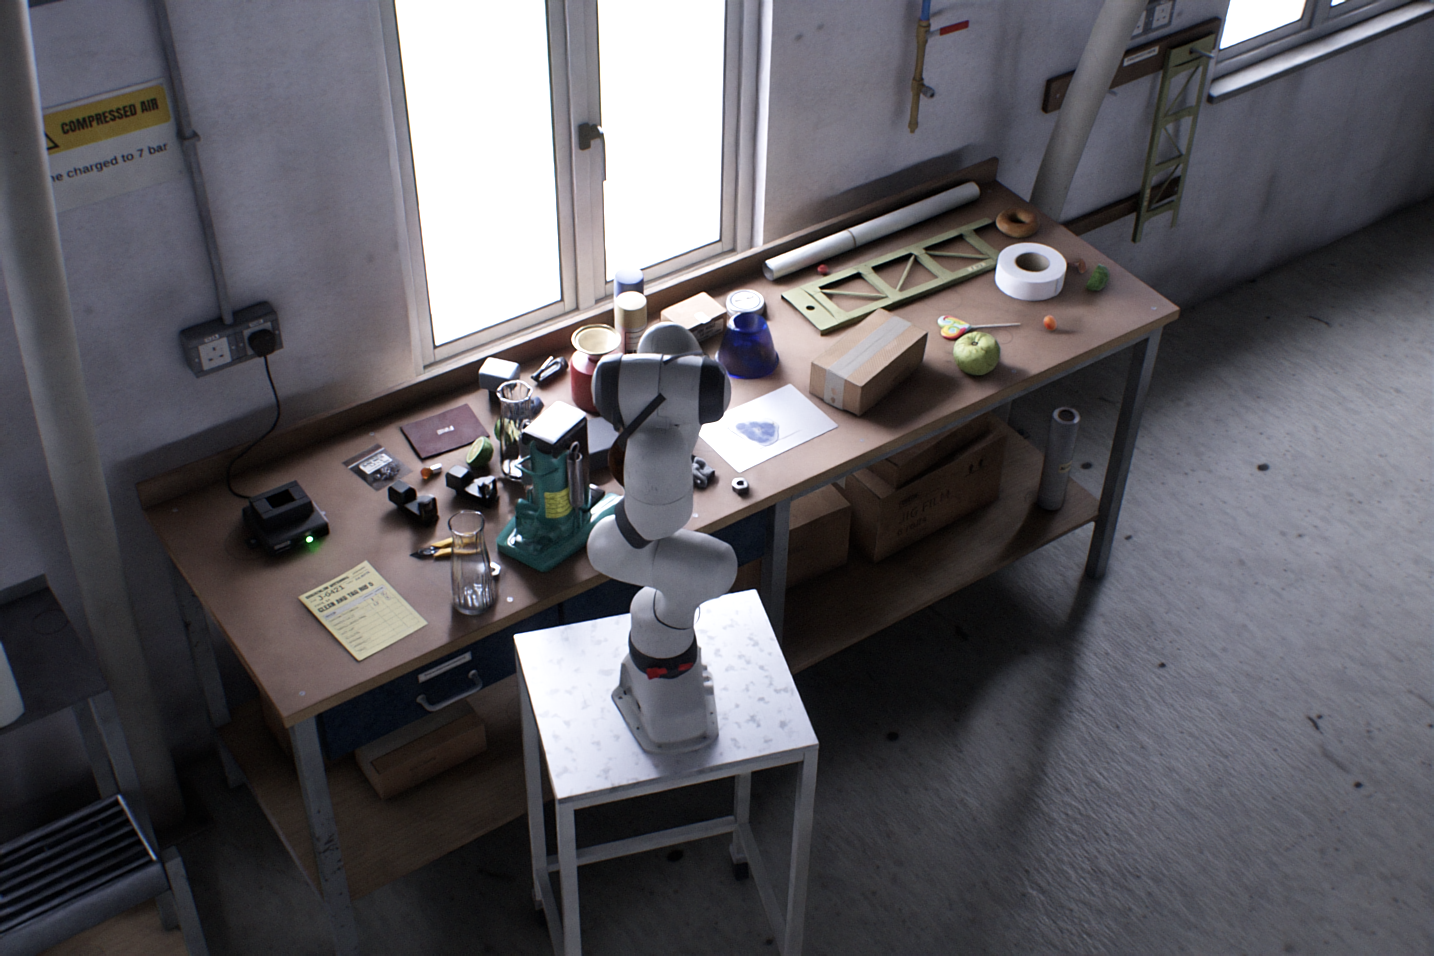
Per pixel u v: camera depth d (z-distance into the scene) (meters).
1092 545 4.731
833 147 4.314
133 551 3.791
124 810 3.426
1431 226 6.035
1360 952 3.971
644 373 2.837
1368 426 5.274
